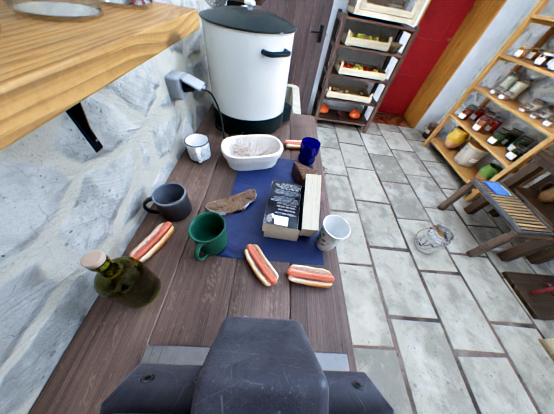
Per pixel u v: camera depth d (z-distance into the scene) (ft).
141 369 0.237
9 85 0.387
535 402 3.645
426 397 3.478
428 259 5.334
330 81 8.816
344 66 7.545
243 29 2.023
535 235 4.592
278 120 3.115
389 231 5.785
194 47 2.671
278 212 1.823
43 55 0.485
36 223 1.034
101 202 1.430
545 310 4.701
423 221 6.226
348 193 6.606
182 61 2.386
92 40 0.597
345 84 8.891
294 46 7.384
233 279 1.695
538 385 3.810
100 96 1.328
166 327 1.409
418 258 5.311
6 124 0.387
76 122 1.179
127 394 0.201
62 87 0.481
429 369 3.746
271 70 2.418
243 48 2.165
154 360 1.251
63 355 1.249
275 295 1.643
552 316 4.627
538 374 3.929
